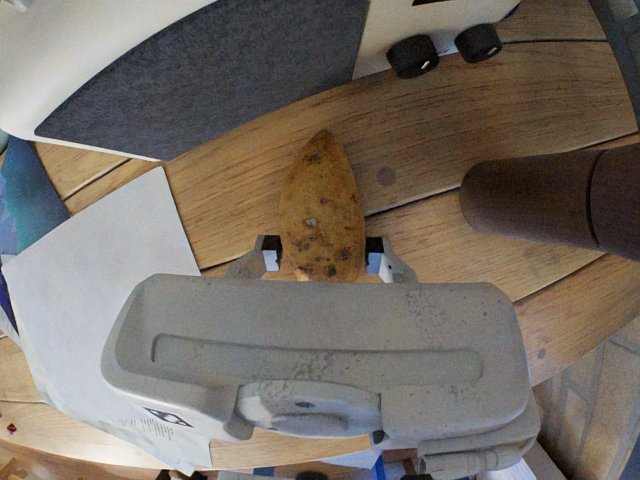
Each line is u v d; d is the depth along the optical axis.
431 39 0.131
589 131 0.181
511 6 0.100
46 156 0.212
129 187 0.210
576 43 0.168
